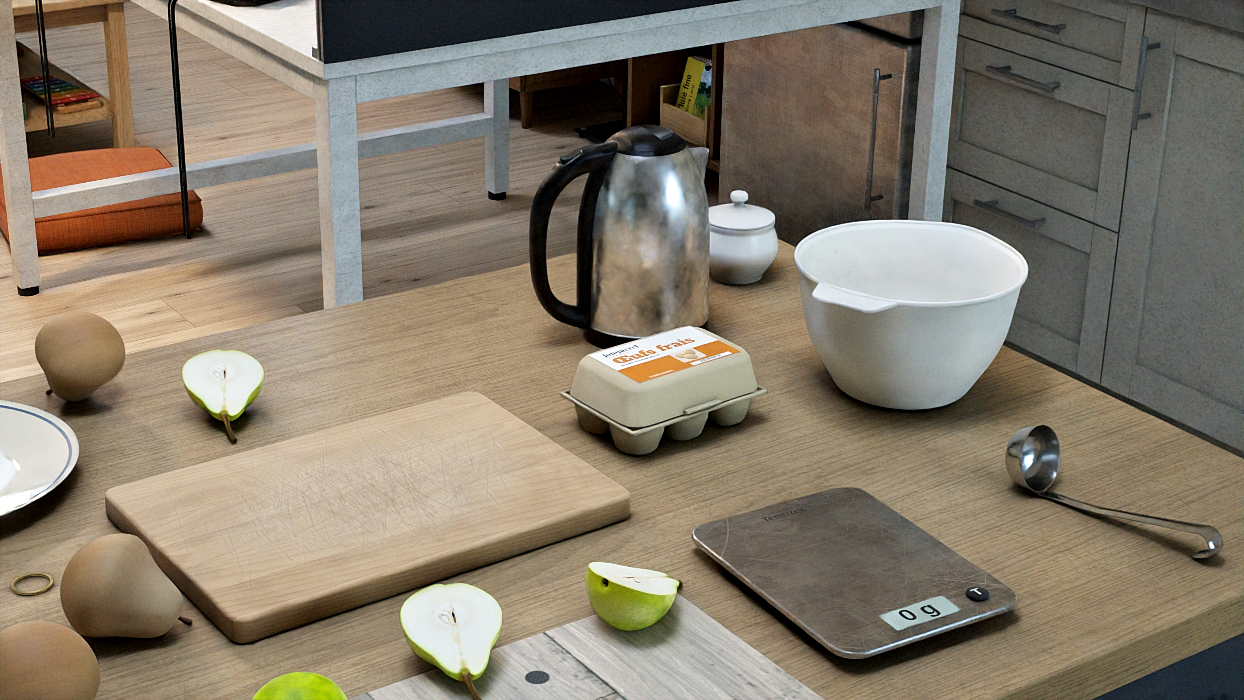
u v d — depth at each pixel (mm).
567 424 1824
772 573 1548
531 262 1939
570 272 2170
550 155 5458
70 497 1678
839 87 4167
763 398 1883
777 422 1836
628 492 1658
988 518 1674
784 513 1637
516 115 5790
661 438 1802
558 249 4801
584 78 5644
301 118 5725
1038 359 4063
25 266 4441
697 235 1947
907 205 4118
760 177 4456
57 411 1829
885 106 4062
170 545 1562
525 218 4995
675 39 3290
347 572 1529
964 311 1776
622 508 1652
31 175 4868
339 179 3017
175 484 1656
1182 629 1536
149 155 5038
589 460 1759
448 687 1426
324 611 1505
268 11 3196
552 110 5842
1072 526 1664
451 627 1435
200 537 1575
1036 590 1567
